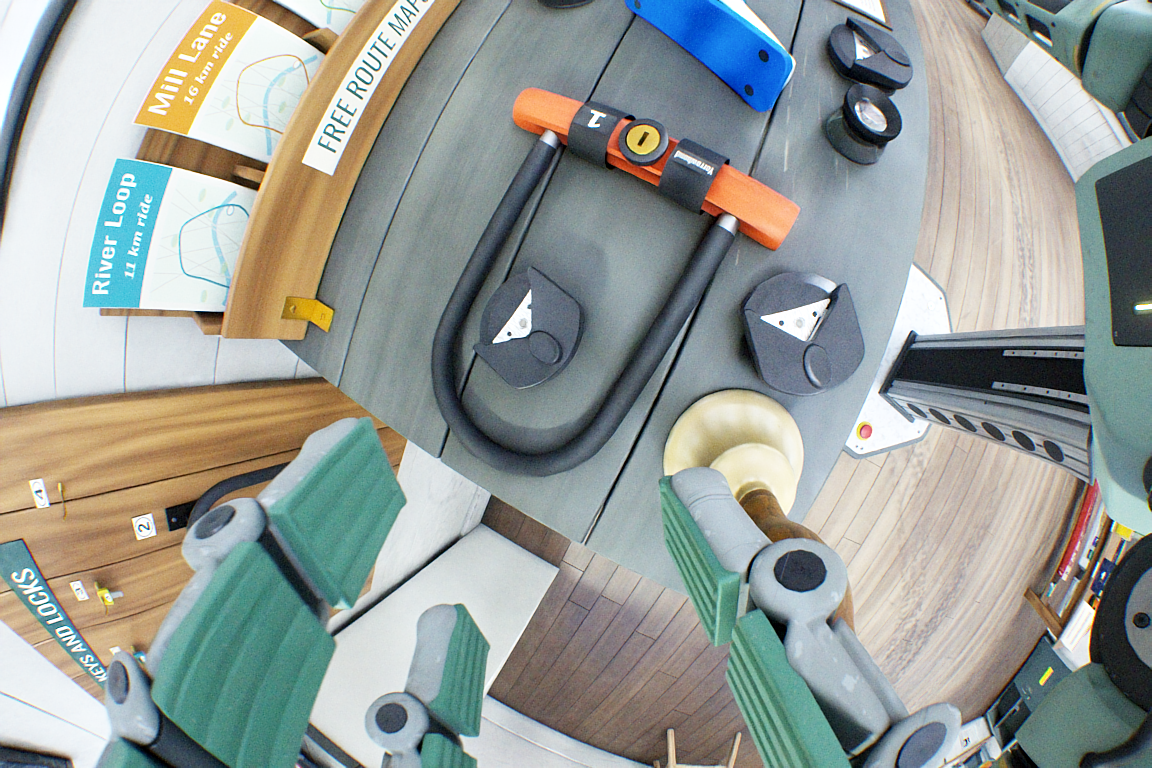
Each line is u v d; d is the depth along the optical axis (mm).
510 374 209
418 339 254
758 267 192
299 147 201
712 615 52
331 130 216
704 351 203
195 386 246
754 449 148
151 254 137
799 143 178
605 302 217
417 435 259
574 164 218
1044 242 554
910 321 657
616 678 1169
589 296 220
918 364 587
